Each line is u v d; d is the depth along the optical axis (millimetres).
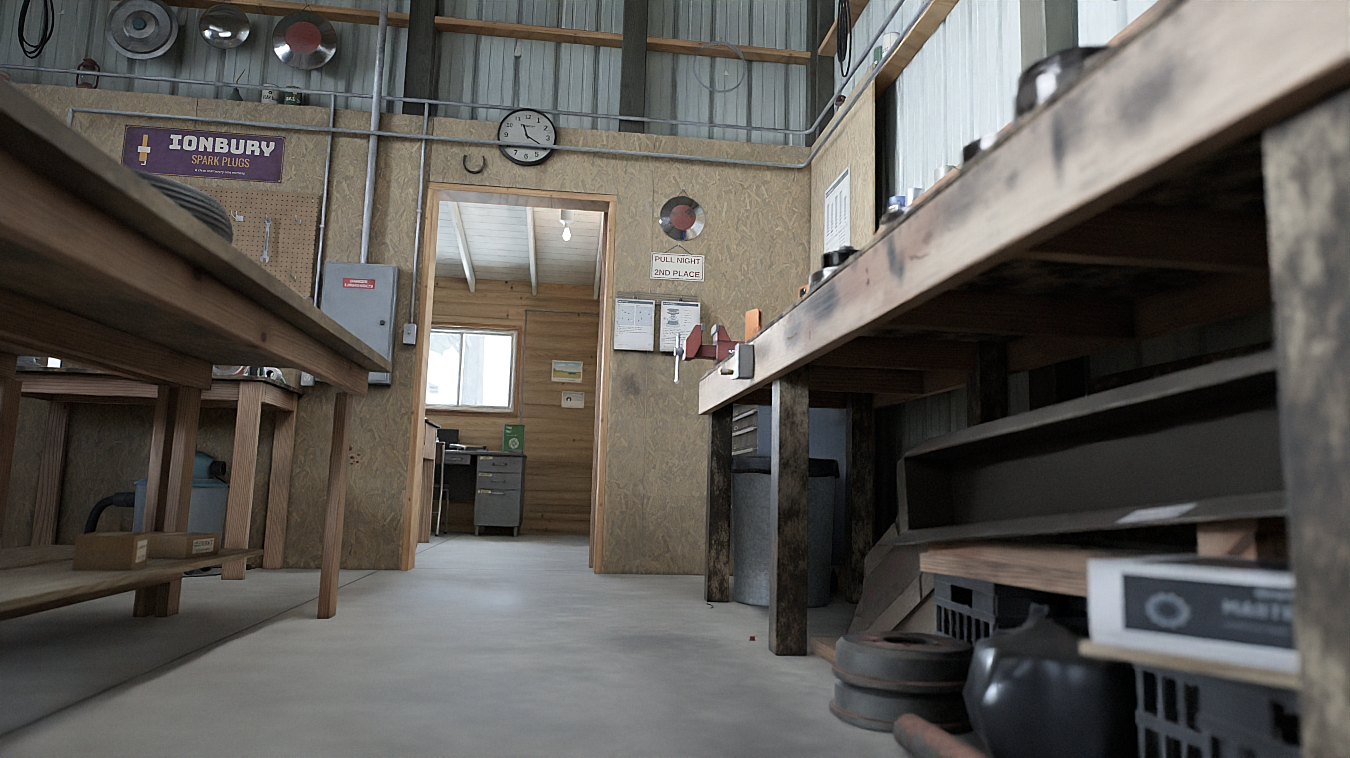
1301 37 686
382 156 4731
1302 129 729
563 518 8523
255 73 4836
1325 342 697
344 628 2639
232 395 3965
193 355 2787
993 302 1984
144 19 4655
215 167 4605
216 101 4652
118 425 4380
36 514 4244
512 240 7827
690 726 1646
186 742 1454
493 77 5013
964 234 1264
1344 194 686
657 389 4764
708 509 3610
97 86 4667
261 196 4597
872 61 4487
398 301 4642
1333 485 684
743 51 5133
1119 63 917
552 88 5051
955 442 1810
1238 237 1401
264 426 4471
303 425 4497
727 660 2309
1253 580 814
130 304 1991
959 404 3306
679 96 5147
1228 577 829
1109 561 916
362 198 4687
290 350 2175
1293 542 719
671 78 5159
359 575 4169
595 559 4603
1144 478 1516
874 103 4039
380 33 4768
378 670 2059
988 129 3175
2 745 1409
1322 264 703
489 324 8672
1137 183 909
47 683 1836
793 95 5243
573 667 2160
